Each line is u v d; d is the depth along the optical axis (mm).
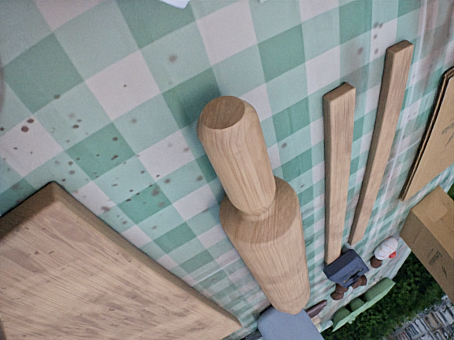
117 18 111
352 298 865
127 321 248
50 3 94
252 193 161
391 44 192
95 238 161
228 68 150
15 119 116
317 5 147
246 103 135
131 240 205
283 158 221
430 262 514
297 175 245
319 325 869
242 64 152
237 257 294
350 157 248
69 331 218
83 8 102
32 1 90
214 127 130
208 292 322
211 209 222
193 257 257
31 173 136
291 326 436
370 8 163
